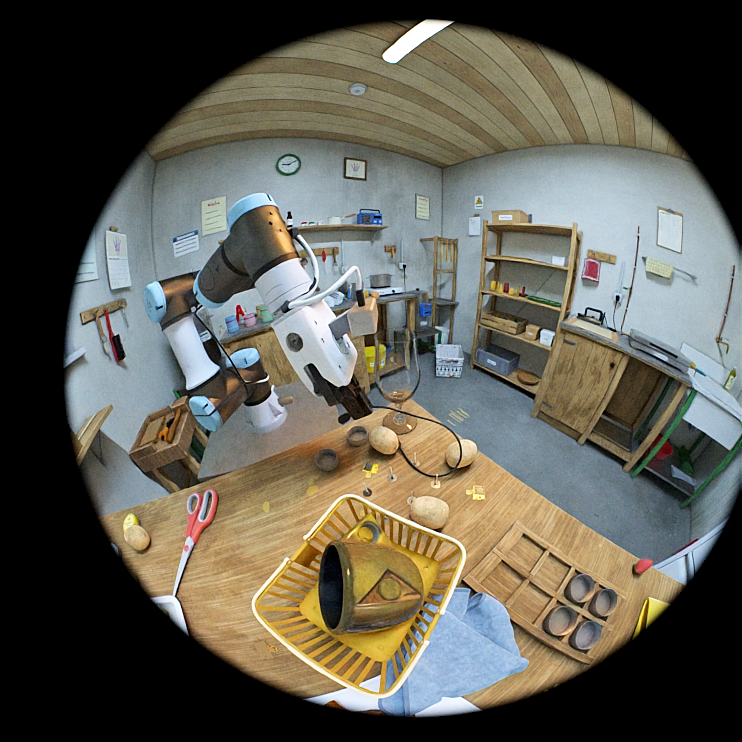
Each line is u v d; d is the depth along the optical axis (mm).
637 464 911
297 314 177
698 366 559
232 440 399
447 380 2090
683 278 535
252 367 391
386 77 389
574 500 855
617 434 1108
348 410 278
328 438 352
